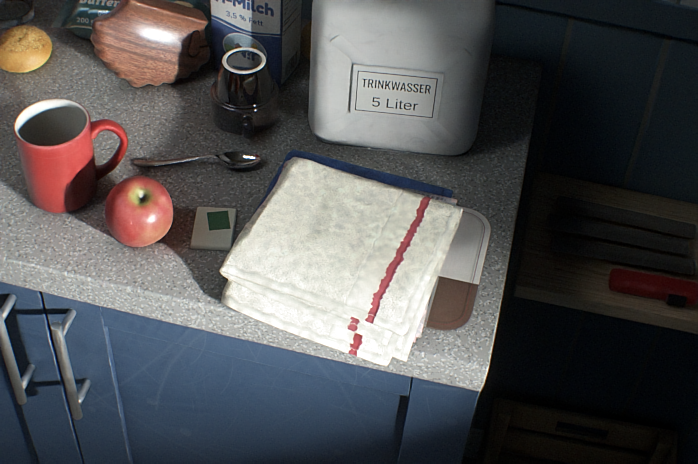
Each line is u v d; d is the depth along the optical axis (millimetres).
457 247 1095
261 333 1037
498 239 1108
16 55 1260
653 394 1727
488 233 1111
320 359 1092
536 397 1805
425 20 1065
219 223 1098
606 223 1390
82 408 1282
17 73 1277
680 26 1238
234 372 1160
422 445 1156
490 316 1034
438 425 1123
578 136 1403
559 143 1420
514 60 1333
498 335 1720
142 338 1159
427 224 1058
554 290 1303
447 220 1061
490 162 1193
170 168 1165
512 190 1162
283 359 1108
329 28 1082
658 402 1738
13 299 1148
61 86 1261
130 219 1033
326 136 1186
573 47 1310
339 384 1128
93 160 1099
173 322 1060
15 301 1160
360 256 1023
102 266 1059
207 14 1313
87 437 1330
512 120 1247
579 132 1398
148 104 1241
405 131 1166
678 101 1323
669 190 1426
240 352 1118
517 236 1556
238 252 1026
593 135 1396
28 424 1348
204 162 1174
